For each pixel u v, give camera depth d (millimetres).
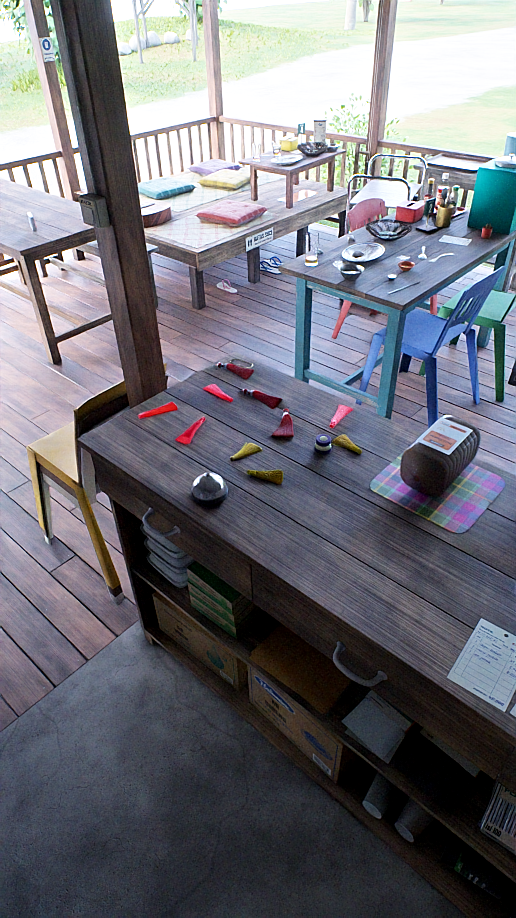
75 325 4066
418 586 1148
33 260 3279
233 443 1510
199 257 3949
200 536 1354
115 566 2401
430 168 4044
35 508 2675
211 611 1673
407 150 4515
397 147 4556
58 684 2008
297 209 4567
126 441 1527
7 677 2032
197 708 1929
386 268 2819
